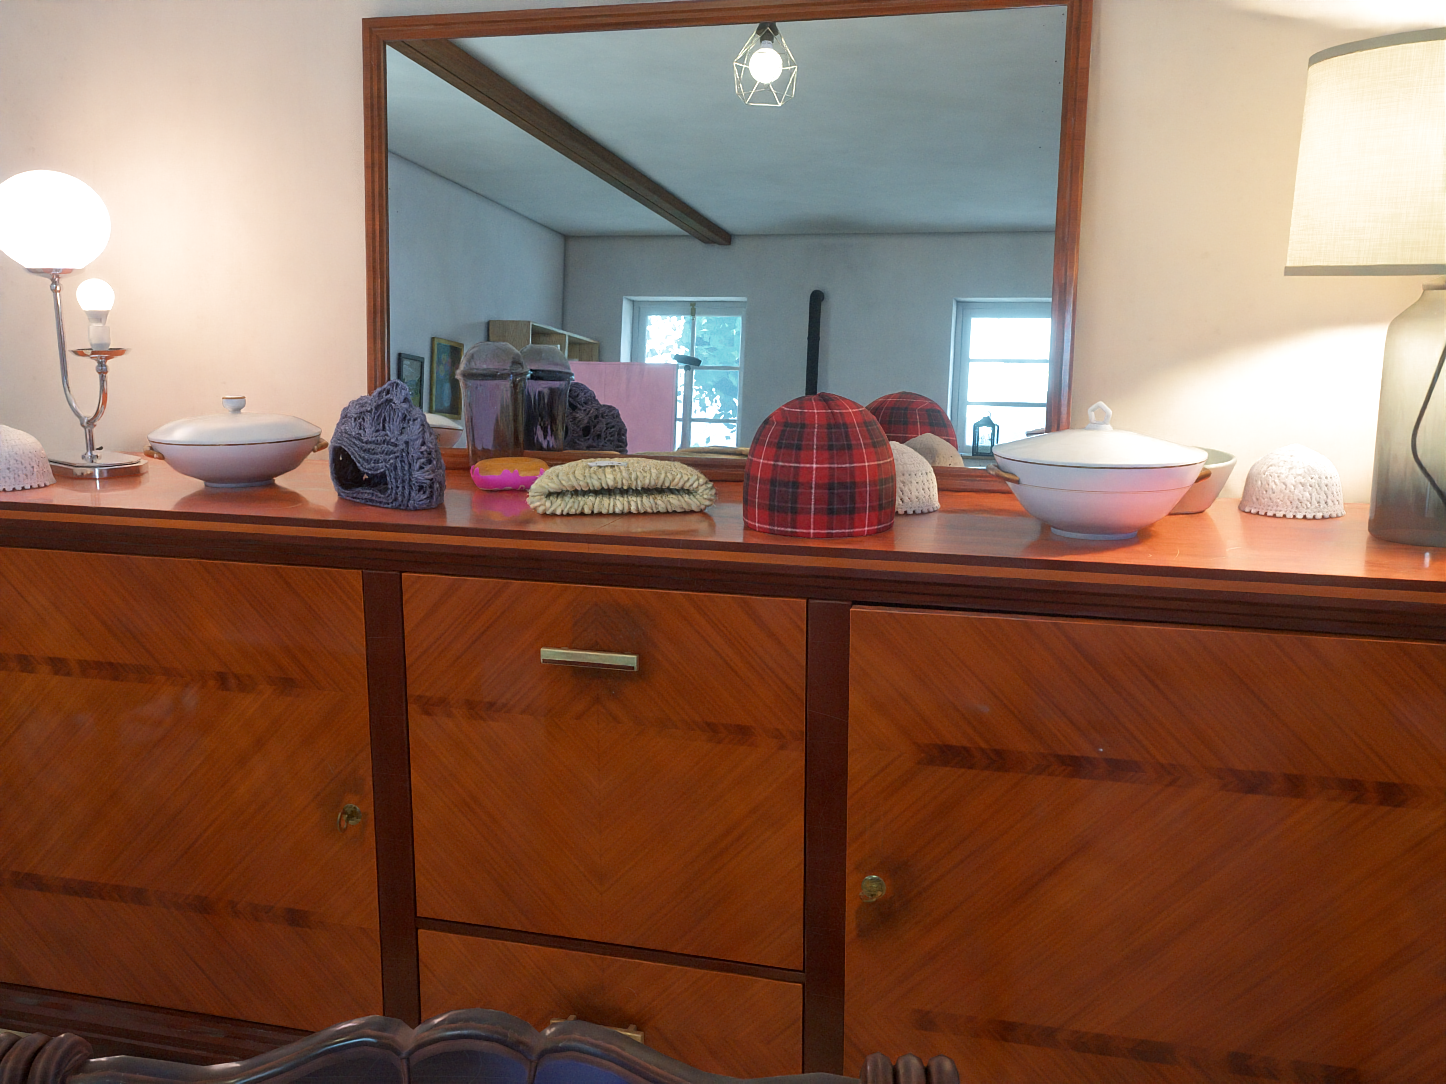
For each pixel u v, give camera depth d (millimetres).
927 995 1458
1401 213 1278
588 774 1548
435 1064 640
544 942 1606
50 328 2188
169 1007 1782
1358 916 1333
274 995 1730
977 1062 1458
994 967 1434
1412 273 1276
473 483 1829
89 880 1780
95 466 1872
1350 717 1301
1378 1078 1358
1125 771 1362
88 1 2061
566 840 1572
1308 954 1352
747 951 1533
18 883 1814
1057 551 1378
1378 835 1315
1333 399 1681
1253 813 1339
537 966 1614
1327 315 1665
